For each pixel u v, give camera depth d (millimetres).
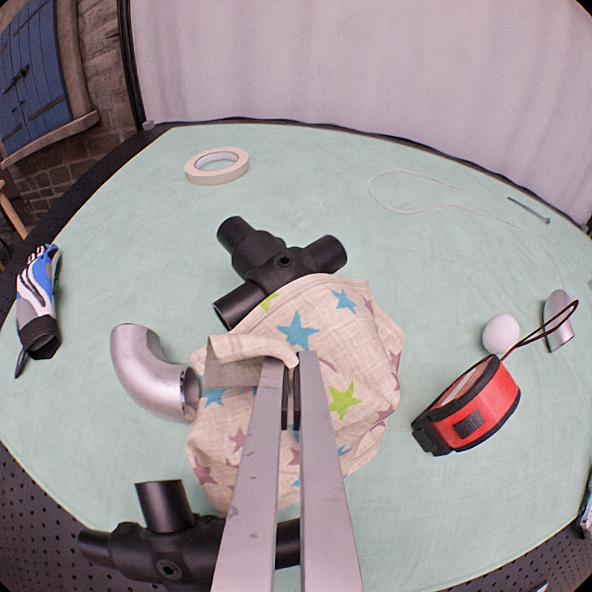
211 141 501
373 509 151
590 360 209
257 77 496
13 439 132
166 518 85
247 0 303
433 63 373
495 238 351
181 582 57
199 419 166
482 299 274
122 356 171
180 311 252
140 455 167
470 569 89
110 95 684
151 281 273
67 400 182
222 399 187
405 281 285
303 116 572
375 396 122
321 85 494
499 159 509
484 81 343
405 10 265
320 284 164
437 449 166
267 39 399
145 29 344
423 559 113
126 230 324
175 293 264
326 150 474
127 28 299
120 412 187
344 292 172
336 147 488
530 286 294
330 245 193
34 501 98
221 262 291
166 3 276
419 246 320
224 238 204
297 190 379
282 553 79
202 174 372
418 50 357
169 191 379
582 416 160
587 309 272
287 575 114
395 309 262
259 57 445
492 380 136
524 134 414
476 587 67
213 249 302
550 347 221
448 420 147
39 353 202
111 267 284
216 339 90
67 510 111
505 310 266
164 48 414
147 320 244
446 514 139
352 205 362
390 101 495
